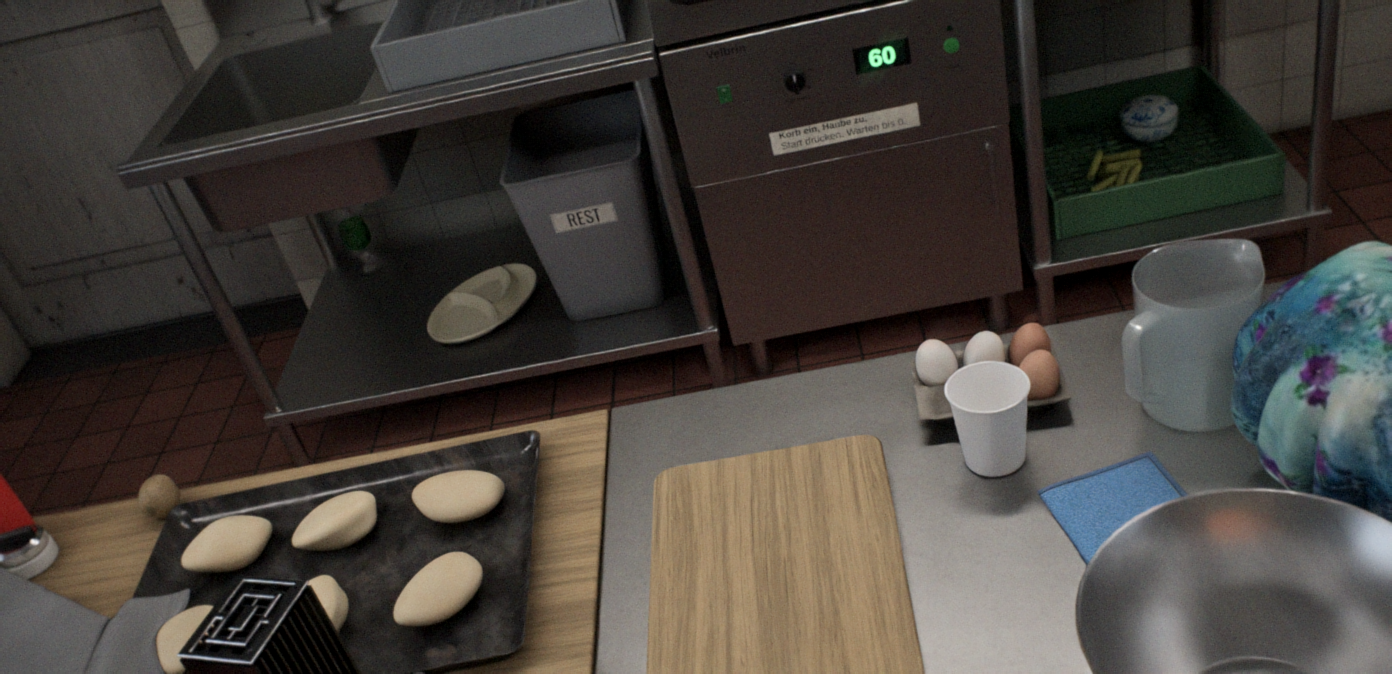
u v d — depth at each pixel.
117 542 1.474
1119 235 2.791
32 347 3.879
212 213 2.711
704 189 2.650
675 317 2.905
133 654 1.284
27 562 1.444
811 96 2.531
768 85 2.515
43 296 3.777
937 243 2.740
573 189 2.740
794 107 2.544
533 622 1.227
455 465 1.442
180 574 1.395
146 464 3.248
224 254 3.712
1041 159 2.618
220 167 2.541
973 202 2.685
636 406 1.473
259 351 3.592
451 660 1.204
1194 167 2.940
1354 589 0.976
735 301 2.811
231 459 3.184
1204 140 3.011
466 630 1.232
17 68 3.380
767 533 1.231
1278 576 1.013
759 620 1.143
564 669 1.169
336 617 1.244
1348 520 0.967
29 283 3.767
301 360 3.106
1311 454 1.041
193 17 3.122
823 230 2.714
